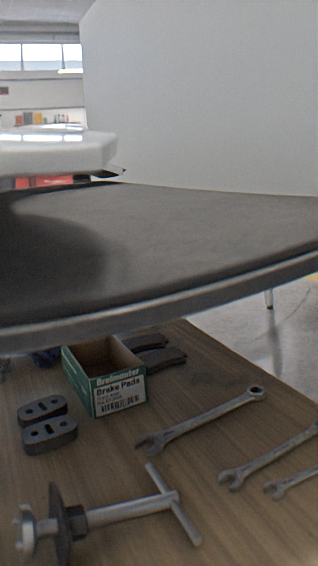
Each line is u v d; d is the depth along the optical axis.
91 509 0.354
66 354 0.647
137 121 1.266
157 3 1.136
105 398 0.539
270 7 0.699
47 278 0.310
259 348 1.427
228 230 0.423
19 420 0.511
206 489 0.369
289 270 0.311
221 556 0.284
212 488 0.369
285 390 0.537
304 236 0.346
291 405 0.498
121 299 0.267
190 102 0.963
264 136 0.709
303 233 0.357
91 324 0.250
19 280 0.307
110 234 0.475
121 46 1.401
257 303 1.884
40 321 0.247
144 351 0.736
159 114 1.120
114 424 0.508
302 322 1.582
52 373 0.670
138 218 0.571
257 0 0.733
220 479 0.376
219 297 0.285
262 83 0.719
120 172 1.205
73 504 0.362
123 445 0.460
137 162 1.263
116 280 0.294
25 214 0.693
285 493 0.346
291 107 0.646
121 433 0.486
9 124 9.034
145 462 0.424
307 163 0.605
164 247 0.385
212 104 0.874
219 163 0.841
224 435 0.458
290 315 1.676
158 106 1.127
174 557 0.288
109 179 1.516
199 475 0.392
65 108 9.573
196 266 0.308
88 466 0.423
